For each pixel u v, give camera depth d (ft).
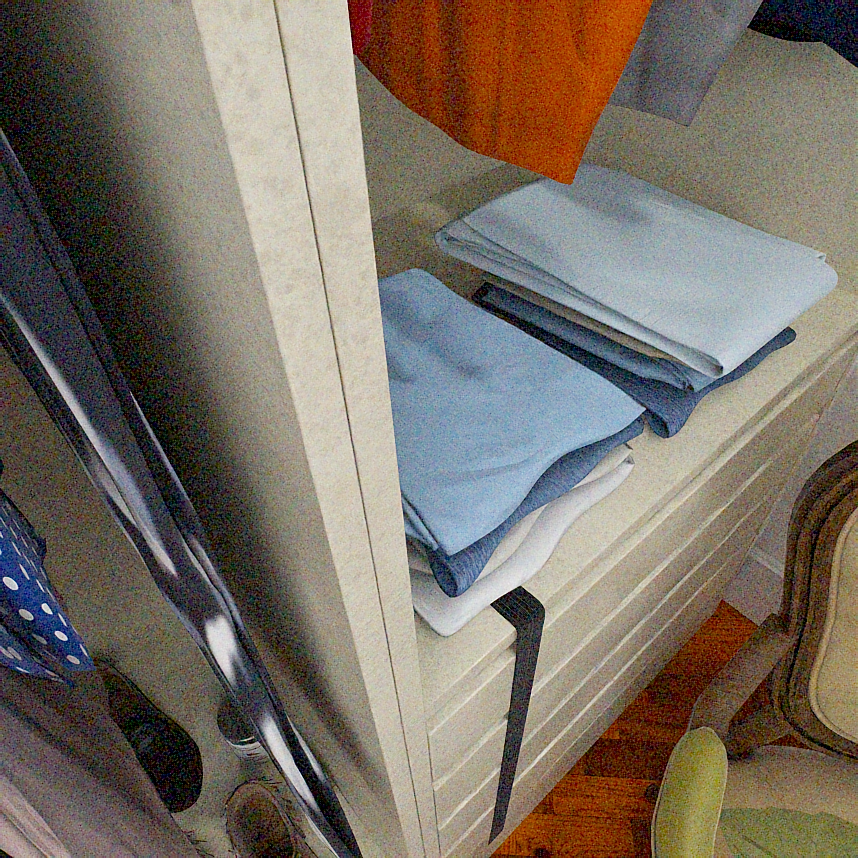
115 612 3.407
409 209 3.242
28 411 2.532
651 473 1.985
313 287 0.624
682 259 2.097
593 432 1.619
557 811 3.527
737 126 2.608
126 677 3.459
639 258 2.107
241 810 2.990
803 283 1.975
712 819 1.694
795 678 2.100
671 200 2.495
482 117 1.224
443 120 1.325
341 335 0.682
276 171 0.535
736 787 2.375
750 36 2.414
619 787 3.595
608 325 2.025
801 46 2.306
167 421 1.468
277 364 0.670
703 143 2.748
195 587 0.868
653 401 2.098
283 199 0.553
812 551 1.810
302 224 0.578
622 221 2.293
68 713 1.632
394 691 1.298
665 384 2.131
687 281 2.007
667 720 3.833
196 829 3.021
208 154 0.538
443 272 2.824
